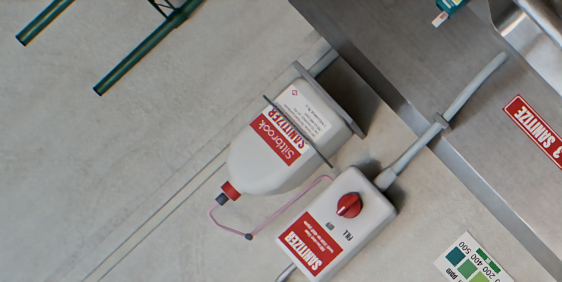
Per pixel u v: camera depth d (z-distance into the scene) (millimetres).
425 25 2898
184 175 2947
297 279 2917
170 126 2958
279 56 2965
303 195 2934
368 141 2941
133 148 2956
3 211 2952
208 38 2975
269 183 2784
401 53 2894
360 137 2907
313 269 2821
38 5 2994
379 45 2897
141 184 2948
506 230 2913
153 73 2971
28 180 2957
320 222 2831
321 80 2957
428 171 2930
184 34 2977
